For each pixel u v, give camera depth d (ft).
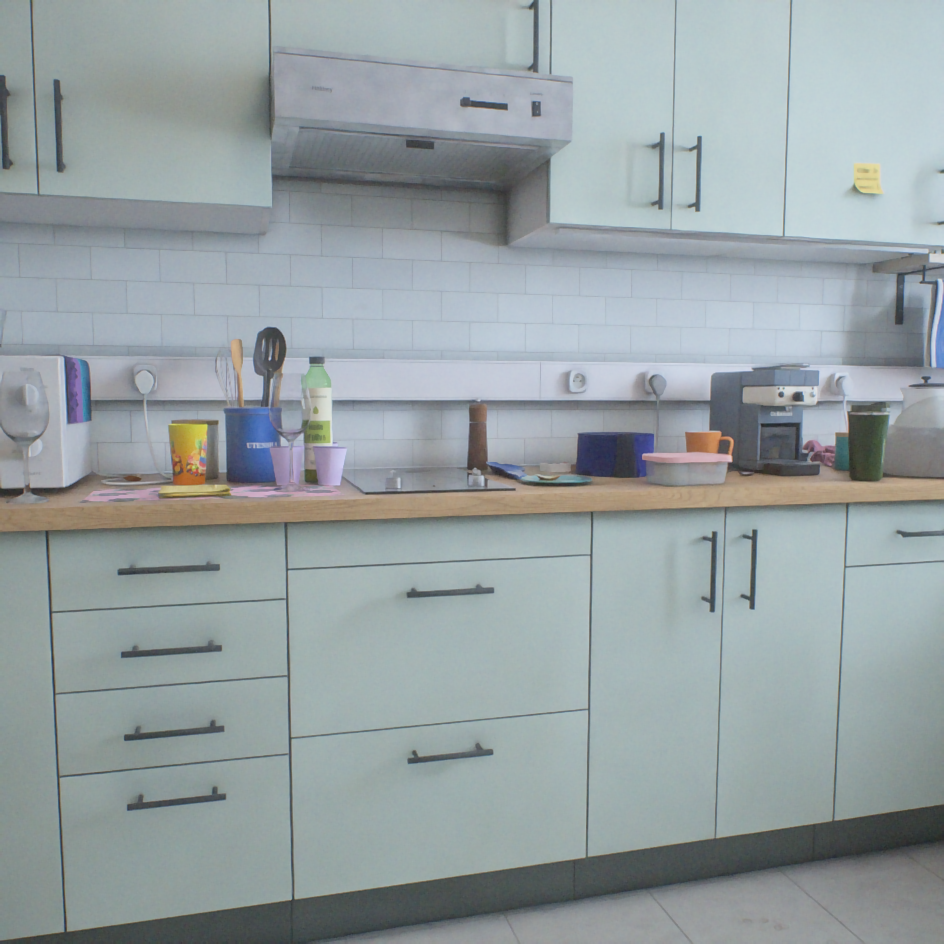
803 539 6.246
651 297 7.862
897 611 6.520
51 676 5.012
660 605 5.994
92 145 5.607
